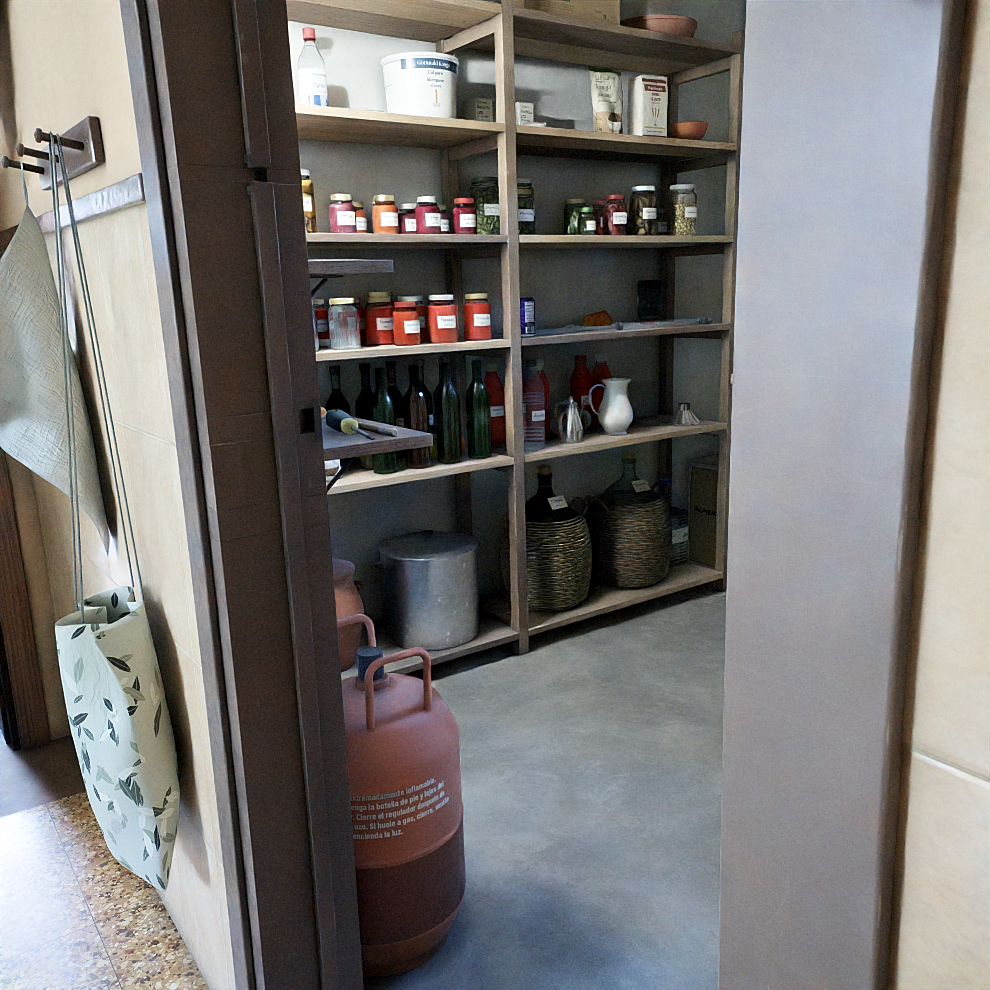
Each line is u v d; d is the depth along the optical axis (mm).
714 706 2568
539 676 2798
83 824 2102
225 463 1133
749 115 391
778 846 444
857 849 406
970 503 351
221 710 1230
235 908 1319
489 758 2322
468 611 2839
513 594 2932
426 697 1549
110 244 1340
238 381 1124
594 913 1745
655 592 3284
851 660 392
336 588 2607
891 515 366
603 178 3271
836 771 408
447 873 1597
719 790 2147
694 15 3385
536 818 2056
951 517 358
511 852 1937
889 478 364
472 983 1583
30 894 1867
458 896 1641
